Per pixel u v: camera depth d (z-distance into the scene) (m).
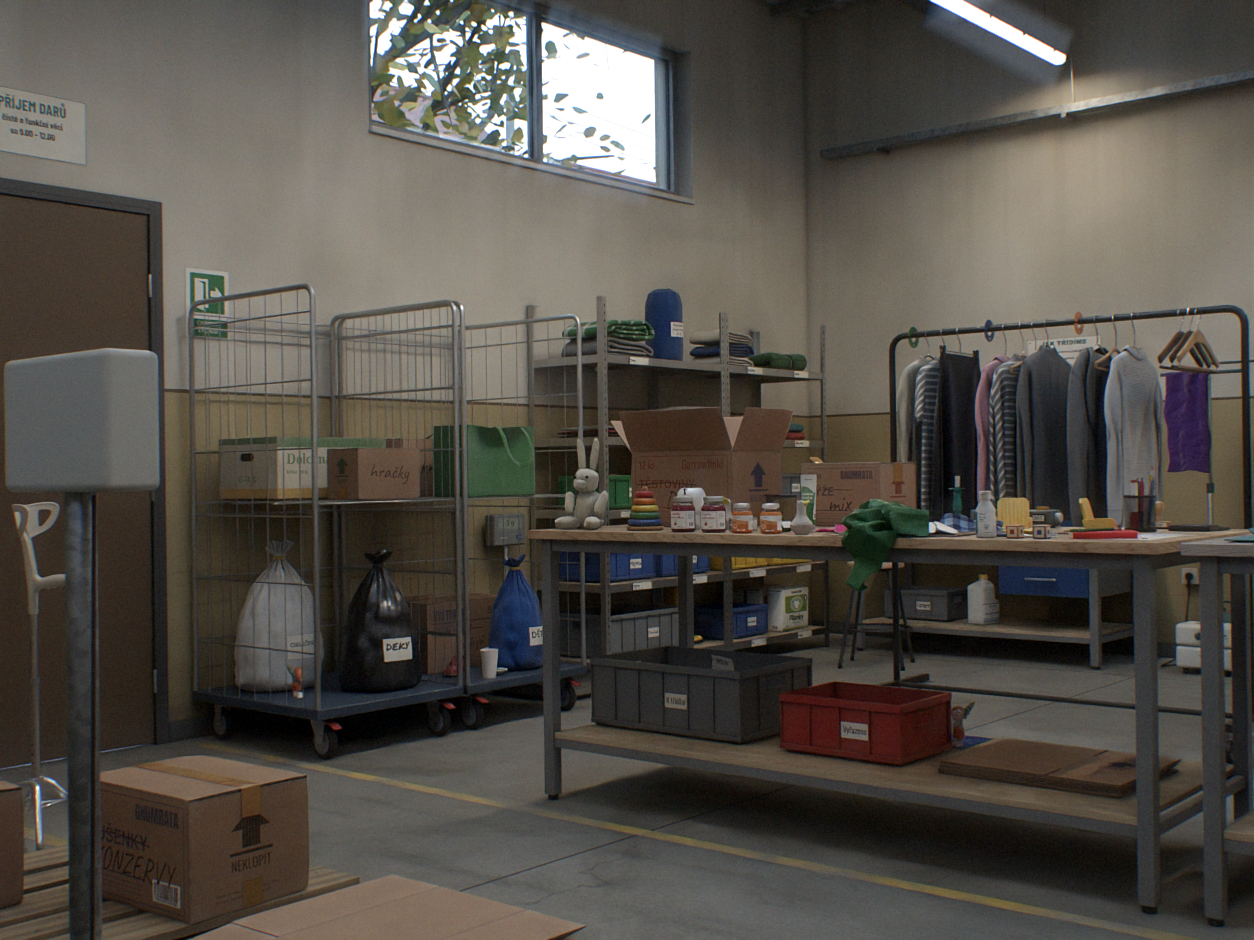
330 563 6.184
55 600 5.220
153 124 5.552
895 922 3.217
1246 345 5.068
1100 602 7.226
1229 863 3.658
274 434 5.968
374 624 5.509
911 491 4.413
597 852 3.851
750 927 3.196
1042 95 8.083
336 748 5.172
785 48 8.967
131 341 5.468
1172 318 7.616
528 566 7.129
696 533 4.057
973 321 8.371
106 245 5.393
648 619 7.142
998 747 3.951
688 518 4.143
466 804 4.438
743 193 8.597
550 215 7.285
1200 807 3.506
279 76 6.010
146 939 2.744
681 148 8.263
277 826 2.983
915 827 4.073
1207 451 6.977
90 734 1.643
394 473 5.471
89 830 1.641
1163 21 7.636
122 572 5.427
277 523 5.974
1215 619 3.147
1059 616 8.039
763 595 8.164
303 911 2.675
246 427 5.862
